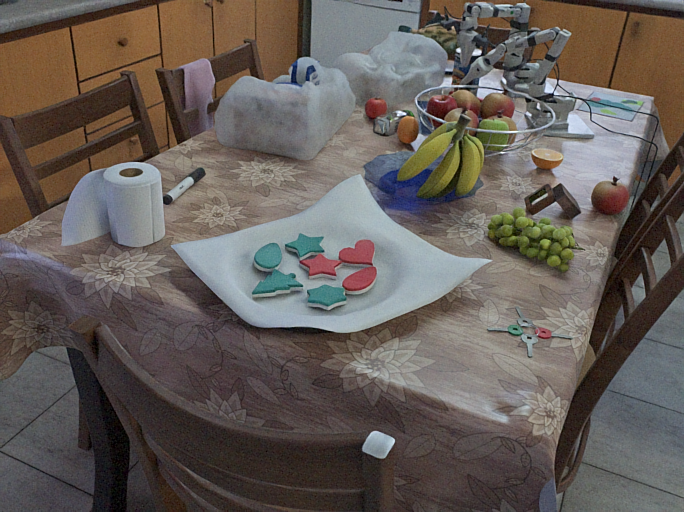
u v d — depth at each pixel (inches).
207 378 43.92
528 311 44.04
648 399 82.90
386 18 135.49
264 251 46.61
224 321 41.35
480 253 50.07
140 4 99.12
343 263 47.03
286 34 139.51
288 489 31.25
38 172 58.07
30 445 71.38
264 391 42.15
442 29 87.86
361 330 41.32
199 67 73.64
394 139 68.65
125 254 47.21
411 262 45.96
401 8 133.10
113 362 31.87
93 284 44.64
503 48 71.96
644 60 119.34
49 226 49.92
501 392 37.13
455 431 36.33
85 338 32.30
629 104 82.73
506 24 126.29
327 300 41.86
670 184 126.91
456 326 42.21
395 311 41.03
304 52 150.60
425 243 48.94
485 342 40.99
